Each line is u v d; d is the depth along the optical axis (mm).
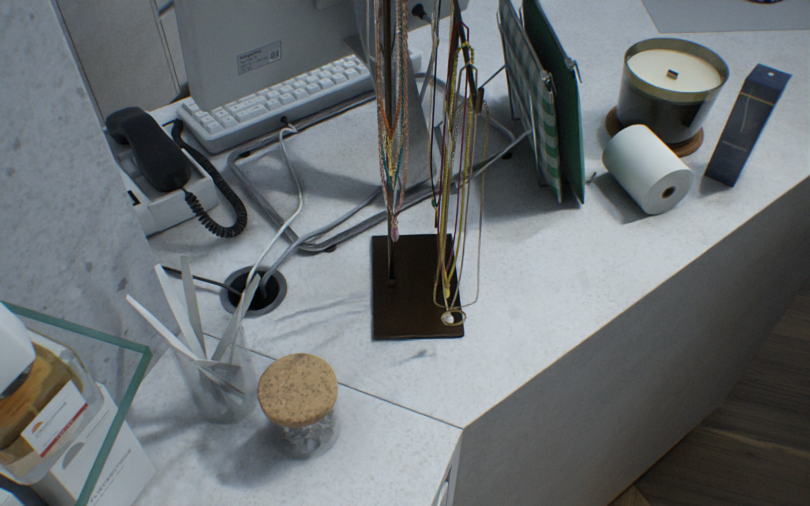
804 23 1006
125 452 499
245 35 639
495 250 707
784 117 855
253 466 550
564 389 690
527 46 685
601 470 1116
